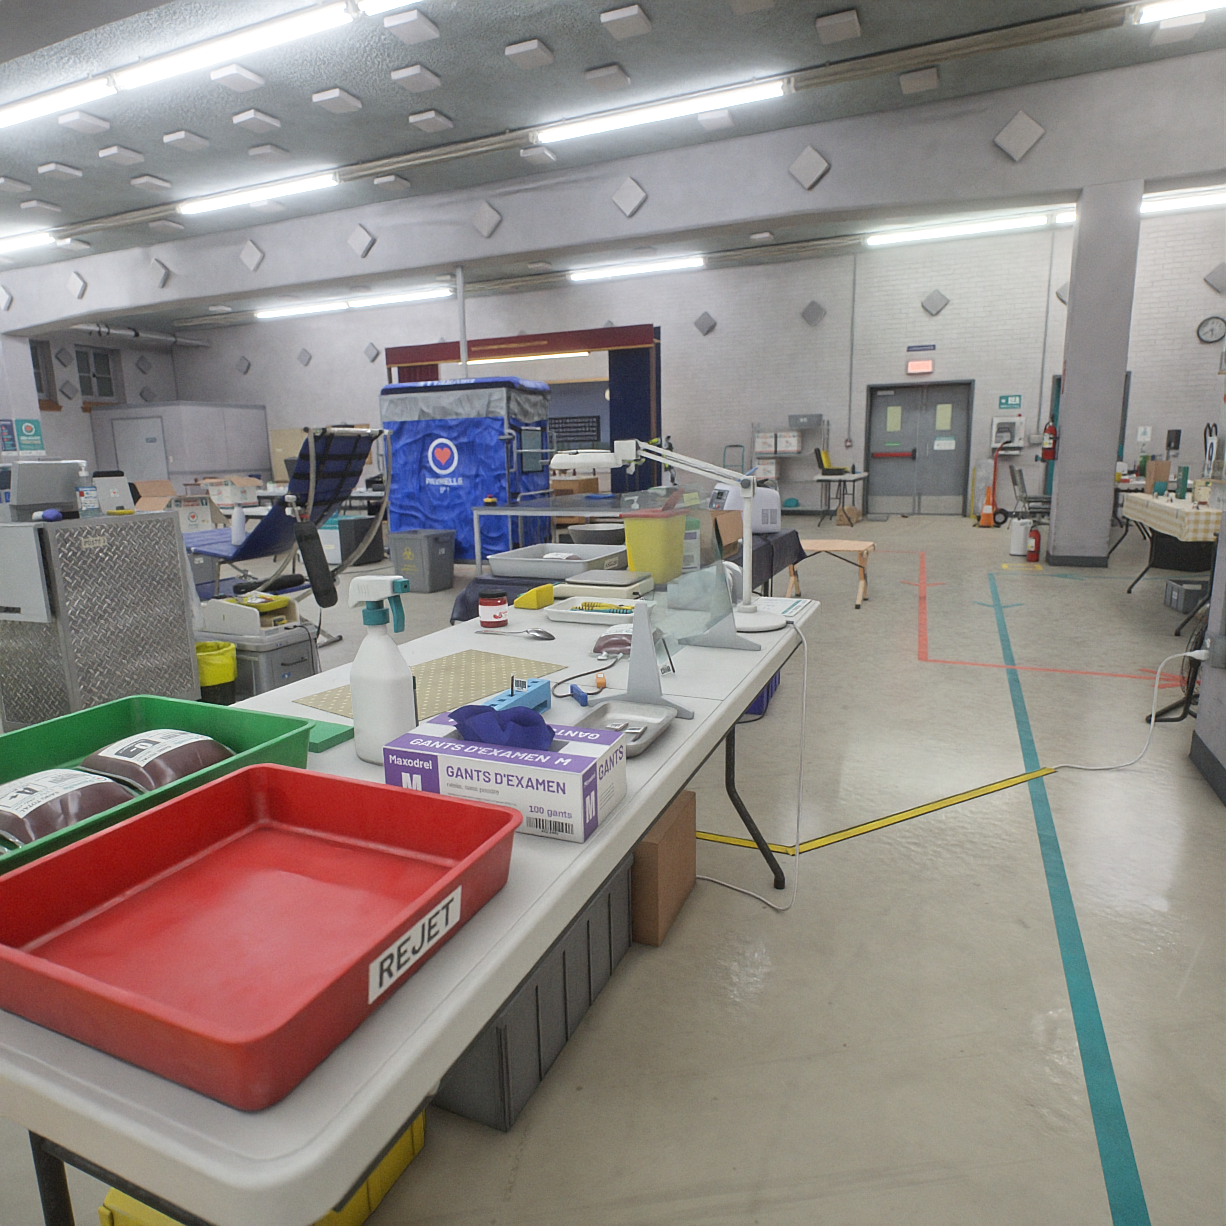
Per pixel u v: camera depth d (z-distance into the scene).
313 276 10.194
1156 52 6.309
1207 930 1.849
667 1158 1.284
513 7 5.476
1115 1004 1.613
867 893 2.034
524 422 6.815
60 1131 0.501
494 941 0.640
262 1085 0.468
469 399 6.640
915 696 3.627
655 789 0.937
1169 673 3.899
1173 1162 1.257
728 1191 1.224
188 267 11.019
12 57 4.574
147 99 6.740
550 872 0.744
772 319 13.268
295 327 17.319
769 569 3.361
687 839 2.000
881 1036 1.539
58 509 3.020
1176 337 11.124
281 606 3.893
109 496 3.182
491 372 15.578
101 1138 0.482
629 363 12.395
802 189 7.680
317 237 10.060
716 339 13.701
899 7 5.581
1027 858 2.188
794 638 1.713
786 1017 1.596
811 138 7.569
